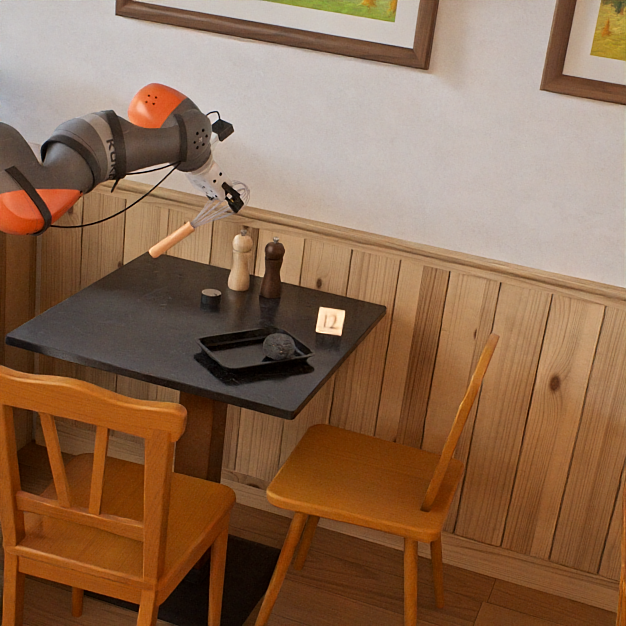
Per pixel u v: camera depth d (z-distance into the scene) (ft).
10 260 10.711
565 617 10.147
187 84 10.040
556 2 8.743
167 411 6.789
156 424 6.851
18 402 7.052
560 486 10.079
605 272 9.377
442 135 9.446
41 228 7.011
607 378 9.616
